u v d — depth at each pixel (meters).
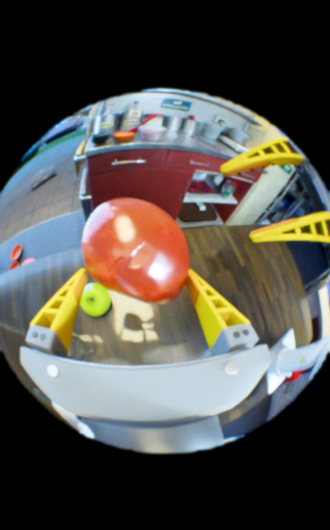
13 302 0.288
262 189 1.004
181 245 0.114
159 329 0.372
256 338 0.067
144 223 0.098
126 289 0.101
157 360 0.339
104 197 0.735
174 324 0.385
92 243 0.093
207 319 0.092
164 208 0.982
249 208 1.253
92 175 0.579
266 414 0.713
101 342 0.330
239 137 0.652
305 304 0.521
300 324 0.467
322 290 0.490
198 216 1.336
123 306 0.378
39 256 1.060
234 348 0.066
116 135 0.442
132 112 0.397
